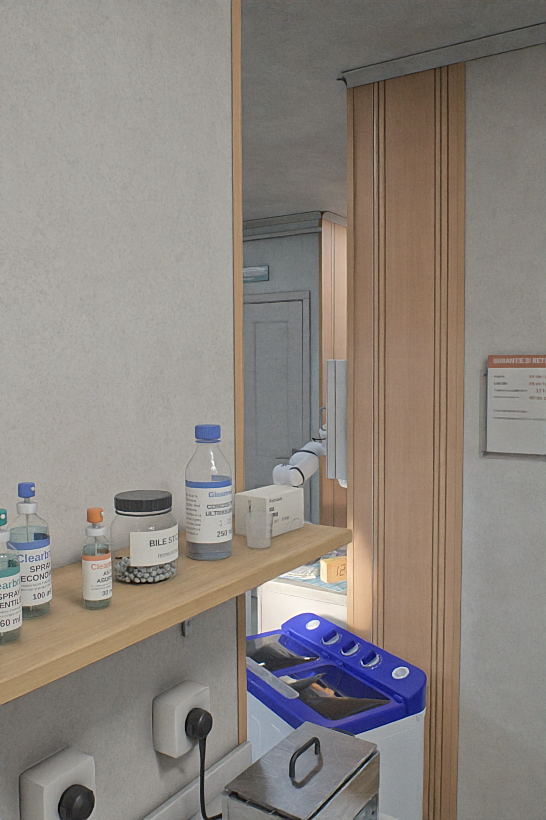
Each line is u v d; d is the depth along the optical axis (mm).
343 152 3241
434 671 2334
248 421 4892
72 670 628
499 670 2214
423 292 2282
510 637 2190
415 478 2333
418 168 2266
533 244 2087
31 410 853
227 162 1170
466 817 2299
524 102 2075
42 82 849
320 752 1035
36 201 849
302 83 2441
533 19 1975
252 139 3047
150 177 1016
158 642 1059
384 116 2320
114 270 962
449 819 2332
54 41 862
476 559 2236
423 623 2346
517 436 2118
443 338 2254
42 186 856
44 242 861
